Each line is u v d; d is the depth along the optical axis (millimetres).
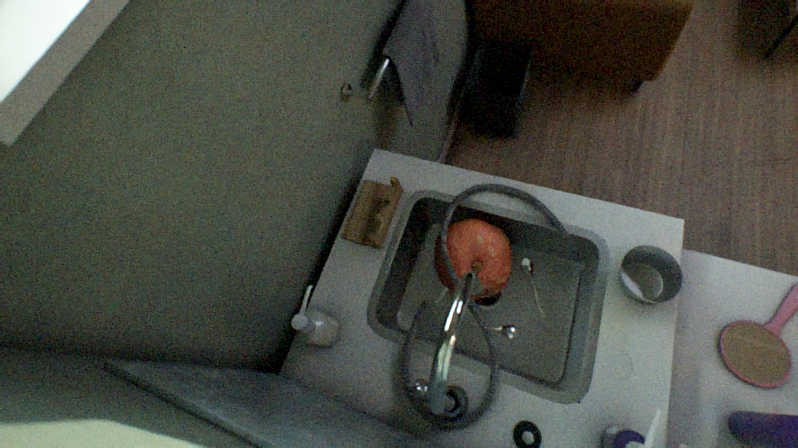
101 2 440
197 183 640
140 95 524
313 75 867
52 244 465
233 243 747
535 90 2118
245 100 698
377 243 943
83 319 517
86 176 484
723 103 1915
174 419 421
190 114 601
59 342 496
